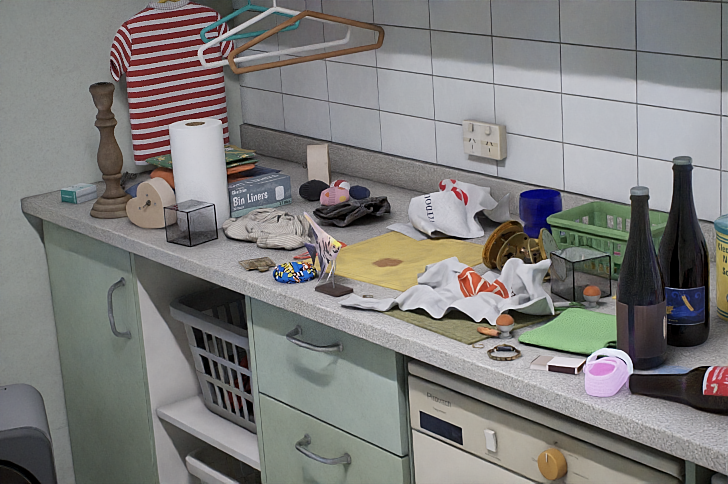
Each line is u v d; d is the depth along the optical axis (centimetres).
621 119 282.8
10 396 339.3
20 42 349.2
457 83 318.7
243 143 391.7
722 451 192.4
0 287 357.3
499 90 308.5
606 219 278.9
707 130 266.6
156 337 330.7
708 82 264.1
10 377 363.3
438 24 319.4
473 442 241.1
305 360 276.4
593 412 210.3
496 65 307.6
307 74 362.9
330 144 360.0
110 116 329.0
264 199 328.6
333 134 359.7
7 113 350.4
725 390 200.4
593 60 285.2
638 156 281.7
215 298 331.9
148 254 308.9
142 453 341.9
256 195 326.9
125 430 346.6
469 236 297.1
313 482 283.8
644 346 219.6
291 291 270.4
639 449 211.2
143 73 355.2
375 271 277.6
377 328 248.4
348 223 310.0
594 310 249.2
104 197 333.6
